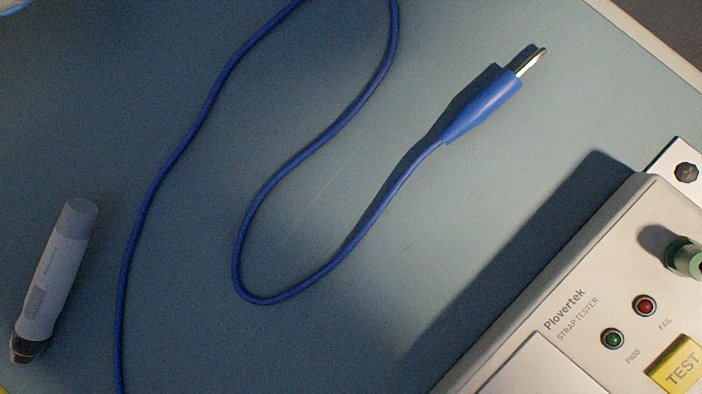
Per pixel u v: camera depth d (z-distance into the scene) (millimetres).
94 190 316
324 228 297
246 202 303
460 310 288
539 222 280
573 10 271
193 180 307
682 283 241
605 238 245
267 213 301
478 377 257
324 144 294
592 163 274
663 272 242
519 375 252
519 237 282
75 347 324
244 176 302
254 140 300
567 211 277
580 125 274
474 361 260
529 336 252
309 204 297
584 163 275
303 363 303
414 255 290
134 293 316
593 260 246
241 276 306
